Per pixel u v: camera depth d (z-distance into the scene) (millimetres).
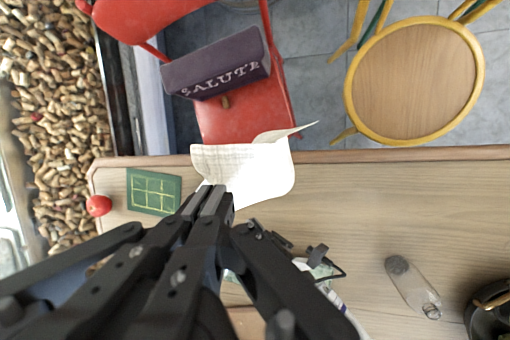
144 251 73
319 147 1203
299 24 1110
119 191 620
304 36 1115
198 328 54
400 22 643
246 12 1105
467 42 621
